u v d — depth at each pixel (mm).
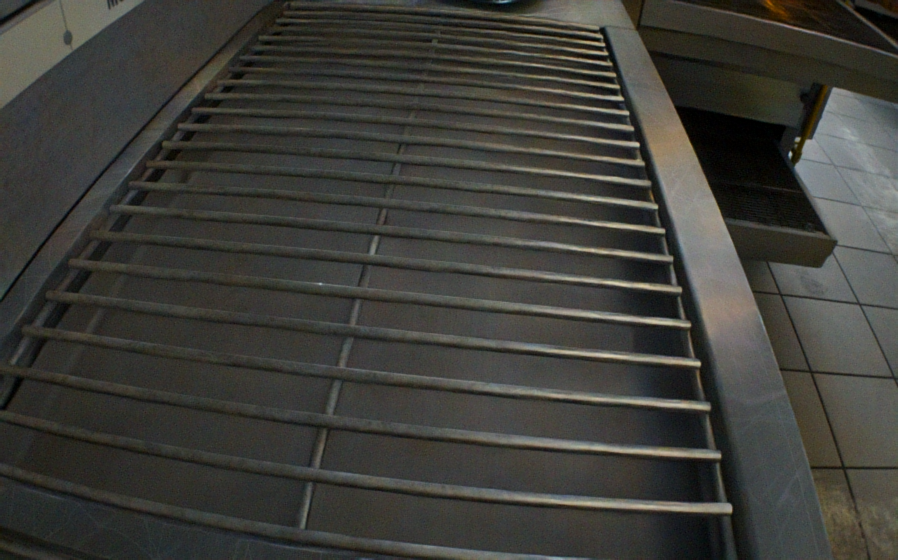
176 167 392
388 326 362
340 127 531
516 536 272
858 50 1040
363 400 323
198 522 217
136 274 315
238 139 511
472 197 462
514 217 367
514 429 315
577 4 686
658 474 298
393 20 644
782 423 262
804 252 1418
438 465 297
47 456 279
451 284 392
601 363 350
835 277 1764
